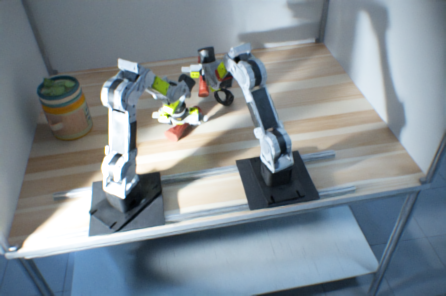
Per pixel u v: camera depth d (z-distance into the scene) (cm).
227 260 185.0
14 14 159.5
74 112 151.1
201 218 128.1
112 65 198.8
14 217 131.0
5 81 140.8
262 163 132.3
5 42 146.0
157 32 191.8
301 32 205.5
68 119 151.3
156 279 179.2
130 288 176.4
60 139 157.7
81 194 136.2
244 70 122.2
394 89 149.9
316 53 201.5
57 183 141.6
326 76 185.8
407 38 137.5
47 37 184.1
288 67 192.7
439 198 236.3
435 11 121.7
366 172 140.4
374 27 157.5
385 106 157.9
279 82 183.5
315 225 197.7
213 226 131.5
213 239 193.7
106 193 125.7
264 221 200.5
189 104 173.4
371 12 158.1
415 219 226.0
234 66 126.7
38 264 212.9
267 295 195.8
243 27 198.0
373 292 184.6
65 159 150.5
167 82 139.3
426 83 130.9
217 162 146.6
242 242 191.9
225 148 152.0
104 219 124.6
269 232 195.6
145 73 113.7
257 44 205.5
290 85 181.4
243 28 198.3
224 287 175.2
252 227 198.1
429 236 217.4
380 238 217.4
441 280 198.4
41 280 137.3
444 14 118.1
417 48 132.9
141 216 126.2
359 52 172.4
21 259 126.3
